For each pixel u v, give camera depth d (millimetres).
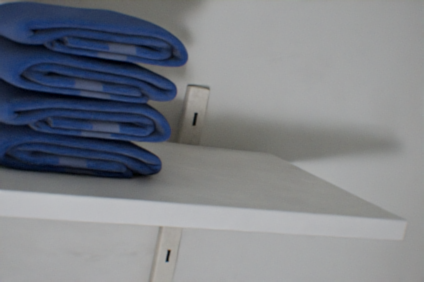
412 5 1215
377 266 1285
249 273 1199
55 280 1086
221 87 1123
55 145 844
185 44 1091
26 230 1058
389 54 1217
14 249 1057
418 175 1281
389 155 1253
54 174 840
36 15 819
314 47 1166
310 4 1151
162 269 1127
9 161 823
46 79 817
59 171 843
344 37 1182
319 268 1244
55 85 821
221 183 938
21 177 807
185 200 842
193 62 1101
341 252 1254
